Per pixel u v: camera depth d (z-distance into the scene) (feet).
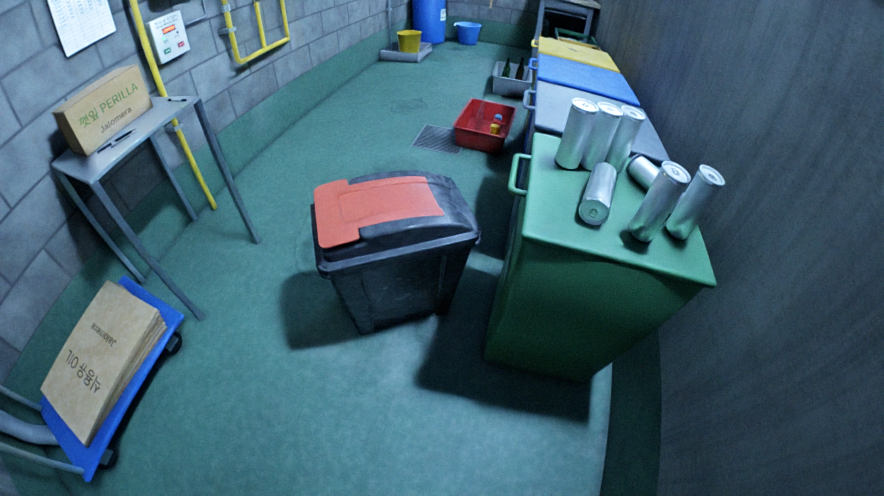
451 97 7.877
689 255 1.712
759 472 0.813
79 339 2.498
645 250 1.743
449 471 2.606
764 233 1.377
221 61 4.419
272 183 5.479
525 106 3.043
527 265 2.035
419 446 2.780
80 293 2.872
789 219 1.152
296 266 4.252
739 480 0.919
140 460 2.268
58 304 2.520
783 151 1.219
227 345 3.410
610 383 3.130
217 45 4.199
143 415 2.641
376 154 6.041
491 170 5.736
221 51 4.331
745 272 1.515
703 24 2.124
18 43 1.282
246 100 5.325
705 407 1.514
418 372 3.320
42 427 1.848
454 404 3.078
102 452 1.891
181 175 4.387
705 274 1.604
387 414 3.000
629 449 2.220
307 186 5.404
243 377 3.162
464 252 2.882
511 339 2.846
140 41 2.874
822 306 0.799
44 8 1.394
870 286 0.508
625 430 2.435
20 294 1.948
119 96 2.299
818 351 0.752
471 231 2.718
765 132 1.398
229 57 4.549
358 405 3.054
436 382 3.244
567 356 2.792
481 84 8.590
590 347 2.553
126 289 3.234
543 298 2.239
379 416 2.983
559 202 2.019
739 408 1.194
